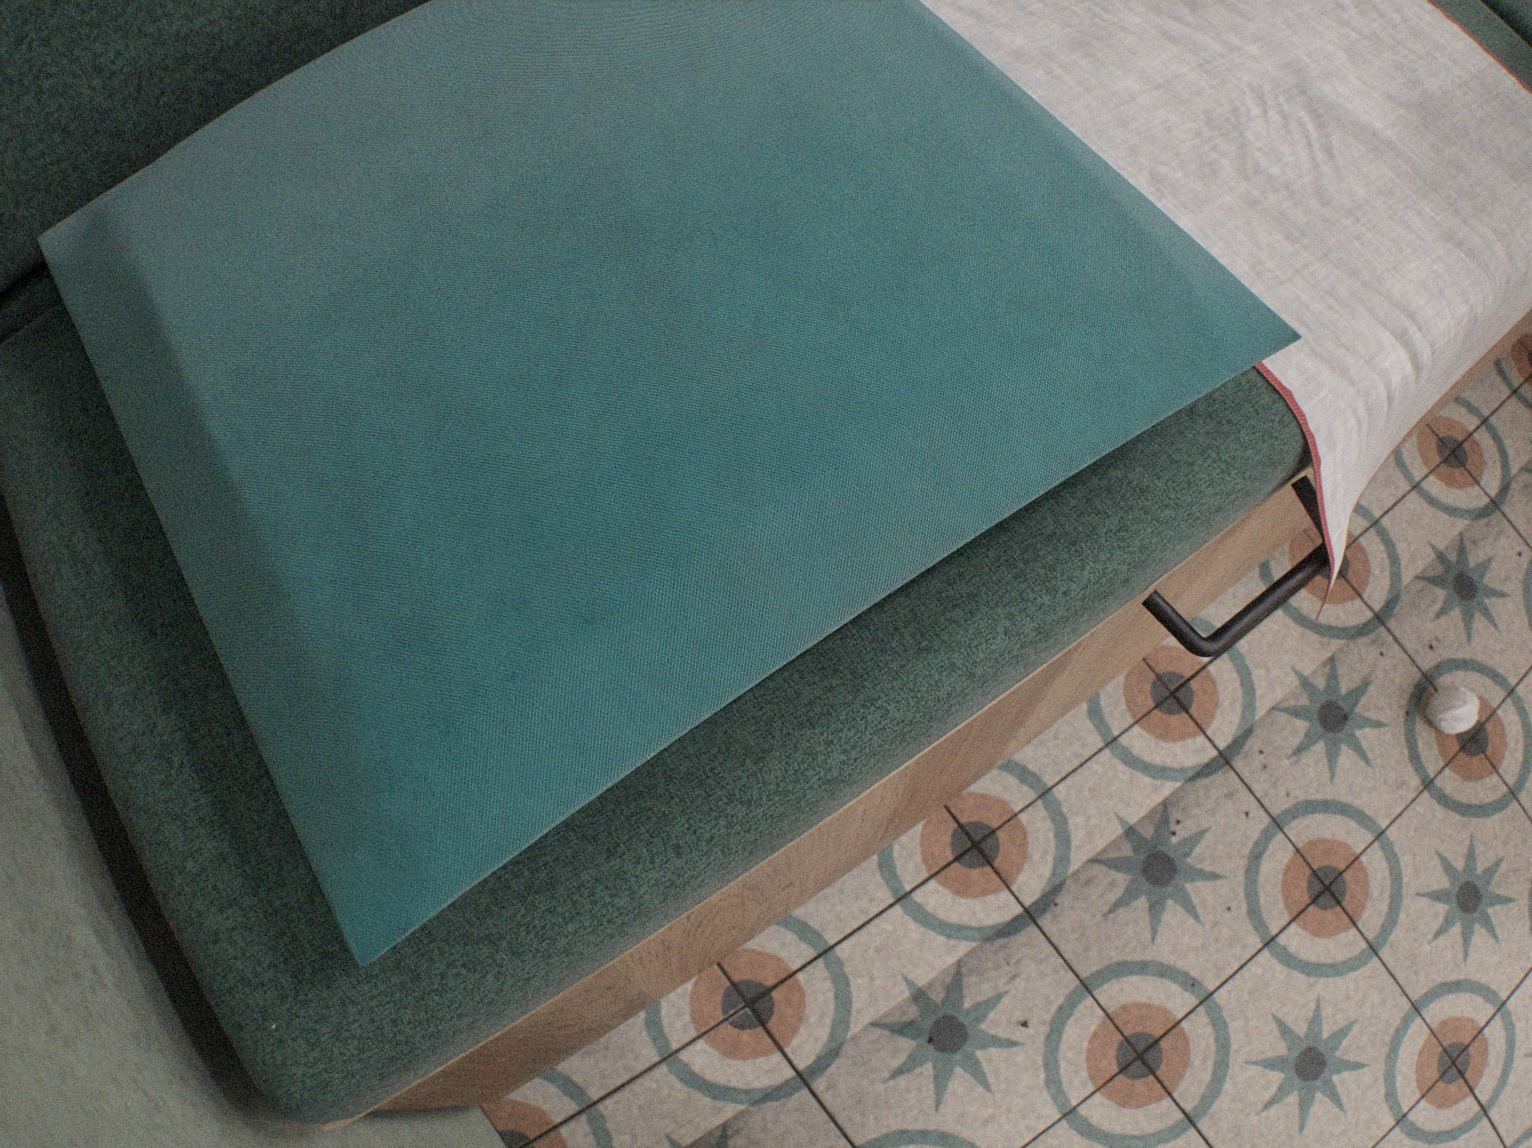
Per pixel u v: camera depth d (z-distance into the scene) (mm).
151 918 419
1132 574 426
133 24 391
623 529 321
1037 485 369
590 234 345
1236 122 515
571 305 338
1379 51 550
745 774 383
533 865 368
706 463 328
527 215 348
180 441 349
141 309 364
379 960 353
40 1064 252
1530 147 528
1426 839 842
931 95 382
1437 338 474
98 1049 298
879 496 344
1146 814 852
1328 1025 782
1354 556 948
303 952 353
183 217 373
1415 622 922
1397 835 844
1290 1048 775
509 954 358
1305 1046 775
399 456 325
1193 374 384
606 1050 778
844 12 400
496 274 341
